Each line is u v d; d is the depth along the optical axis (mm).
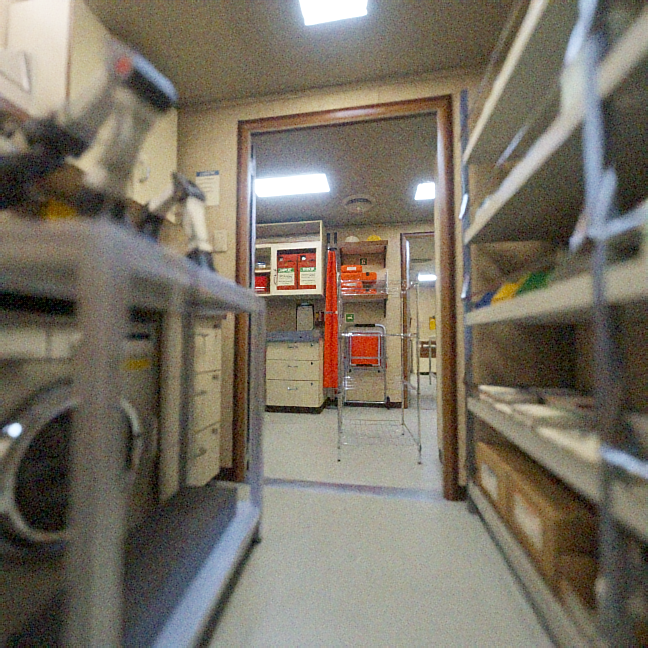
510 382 1449
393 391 3486
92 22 1198
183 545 773
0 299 849
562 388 1269
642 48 466
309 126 1682
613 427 535
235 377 1668
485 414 1144
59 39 1124
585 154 724
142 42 1420
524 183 858
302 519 1306
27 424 700
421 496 1496
